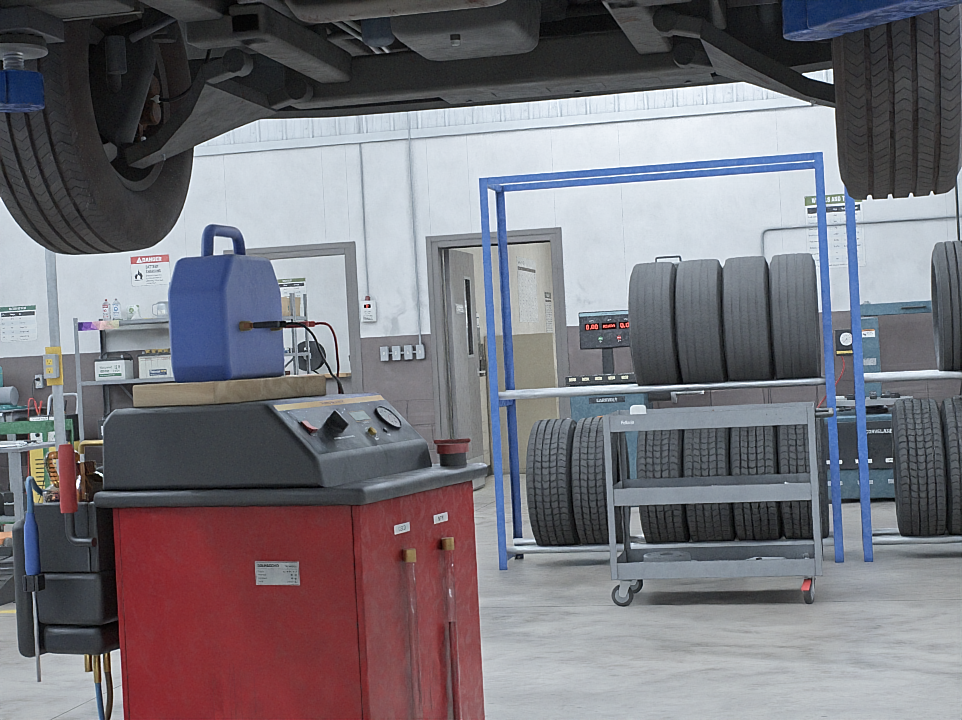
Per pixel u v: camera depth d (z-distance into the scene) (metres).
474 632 3.167
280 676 2.839
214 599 2.892
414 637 2.932
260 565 2.850
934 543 8.172
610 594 7.580
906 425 8.127
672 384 8.446
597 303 12.691
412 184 12.971
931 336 12.151
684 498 7.086
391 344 13.056
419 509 2.974
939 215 12.126
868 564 8.118
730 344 8.239
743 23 4.124
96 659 3.039
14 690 6.025
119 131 3.556
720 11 3.858
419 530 2.970
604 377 11.552
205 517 2.896
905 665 5.629
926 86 2.932
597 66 3.597
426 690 2.966
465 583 3.139
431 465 3.164
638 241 12.614
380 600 2.821
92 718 5.464
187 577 2.915
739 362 8.277
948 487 8.046
